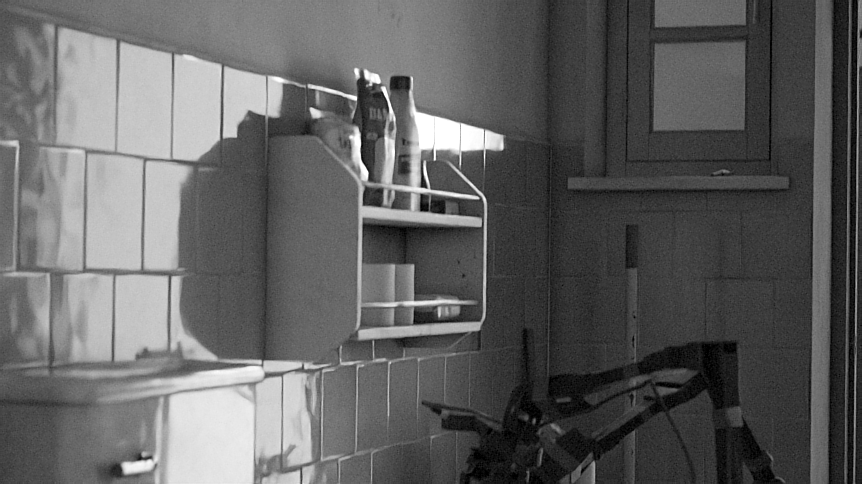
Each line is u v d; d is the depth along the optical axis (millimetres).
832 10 4369
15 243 2172
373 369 3251
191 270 2595
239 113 2735
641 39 4432
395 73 3365
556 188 4287
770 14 4333
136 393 2072
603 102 4430
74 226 2296
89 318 2332
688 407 4176
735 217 4149
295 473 2937
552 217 4289
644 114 4427
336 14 3102
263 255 2818
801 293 4098
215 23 2677
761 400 4122
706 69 4399
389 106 3040
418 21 3477
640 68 4432
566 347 4272
